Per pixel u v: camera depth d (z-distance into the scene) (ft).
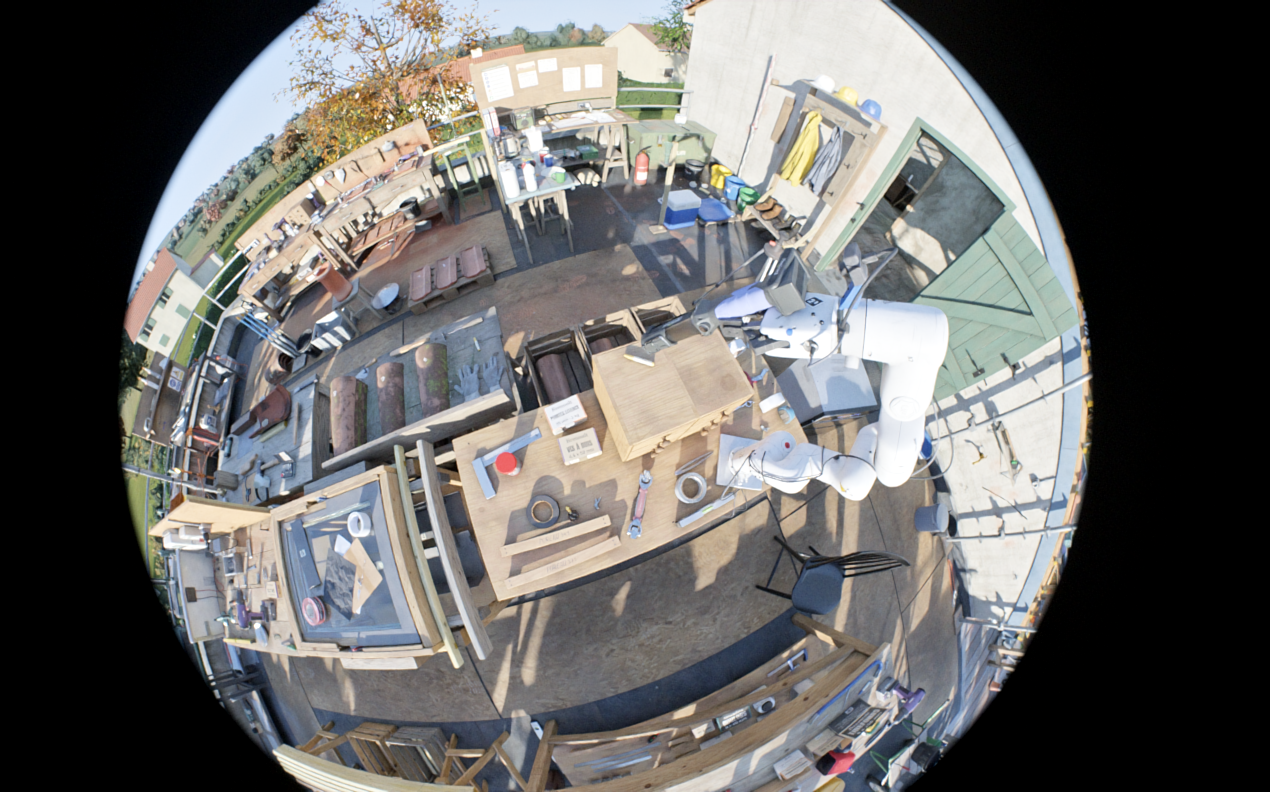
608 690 4.306
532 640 4.728
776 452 2.393
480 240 8.795
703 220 9.049
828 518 5.576
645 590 5.179
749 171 9.279
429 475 3.248
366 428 3.951
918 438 0.937
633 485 3.334
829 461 1.891
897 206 13.075
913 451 0.956
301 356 7.089
